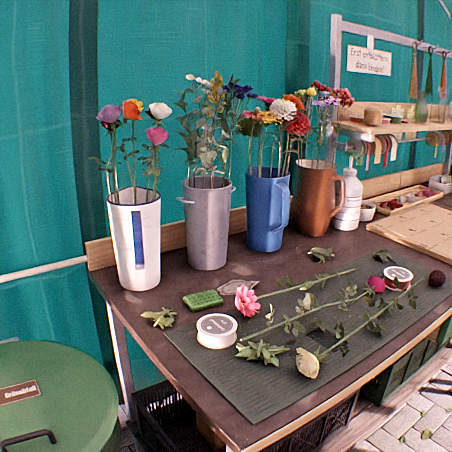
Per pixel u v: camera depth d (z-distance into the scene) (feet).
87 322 4.753
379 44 6.144
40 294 4.256
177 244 4.130
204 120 3.461
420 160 8.100
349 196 4.492
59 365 2.685
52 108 3.789
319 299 3.270
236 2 4.382
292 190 5.542
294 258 3.993
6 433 1.990
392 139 5.210
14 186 3.762
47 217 4.080
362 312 3.075
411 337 2.754
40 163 3.870
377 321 2.951
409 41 5.241
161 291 3.384
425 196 5.918
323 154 6.153
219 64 4.635
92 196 4.331
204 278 3.608
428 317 2.980
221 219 3.585
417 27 6.773
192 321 2.998
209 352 2.644
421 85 7.357
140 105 3.193
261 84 5.017
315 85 4.182
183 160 4.697
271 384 2.357
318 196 4.263
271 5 4.764
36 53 3.476
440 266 3.797
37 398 2.317
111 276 3.586
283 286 3.224
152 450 3.828
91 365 2.744
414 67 5.186
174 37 4.136
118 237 3.197
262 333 2.850
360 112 5.021
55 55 3.627
